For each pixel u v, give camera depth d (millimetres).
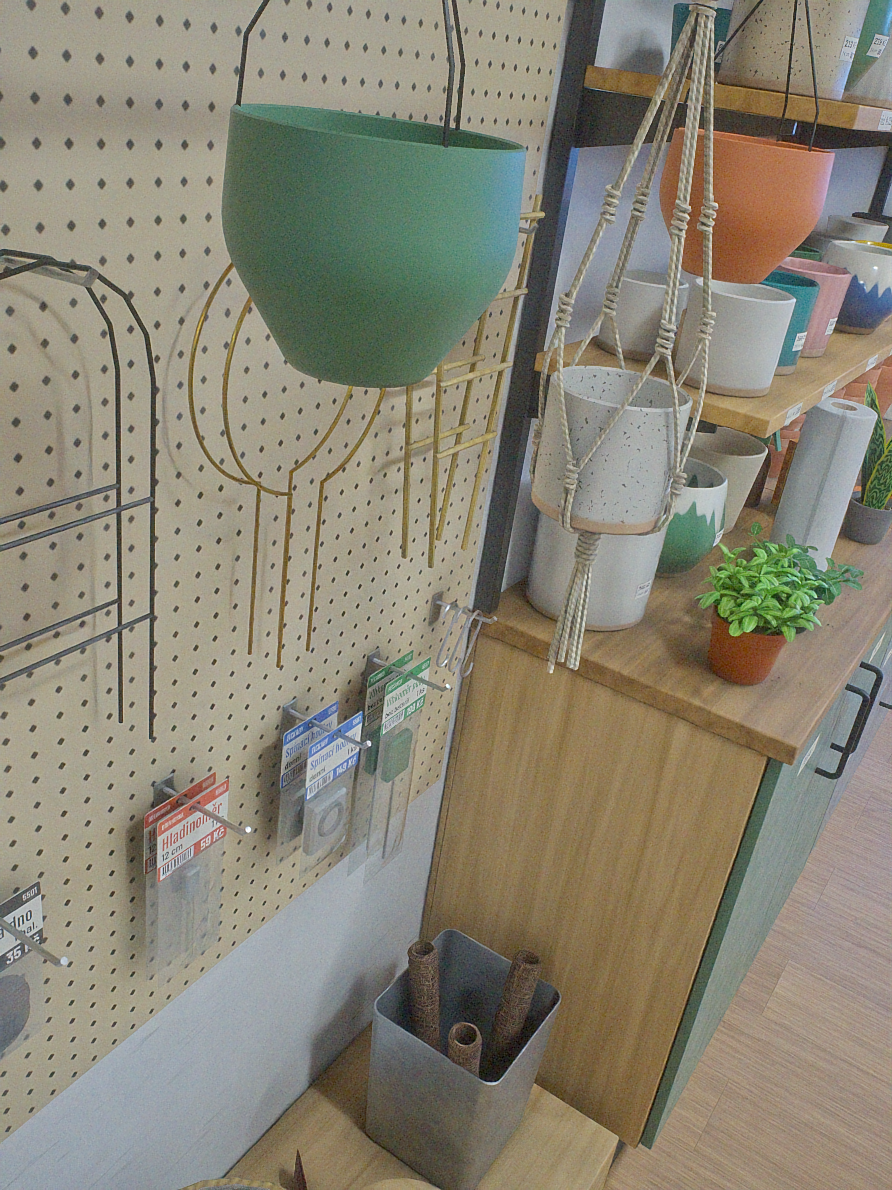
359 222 441
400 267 452
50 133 659
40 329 704
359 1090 1609
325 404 998
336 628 1160
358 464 1081
